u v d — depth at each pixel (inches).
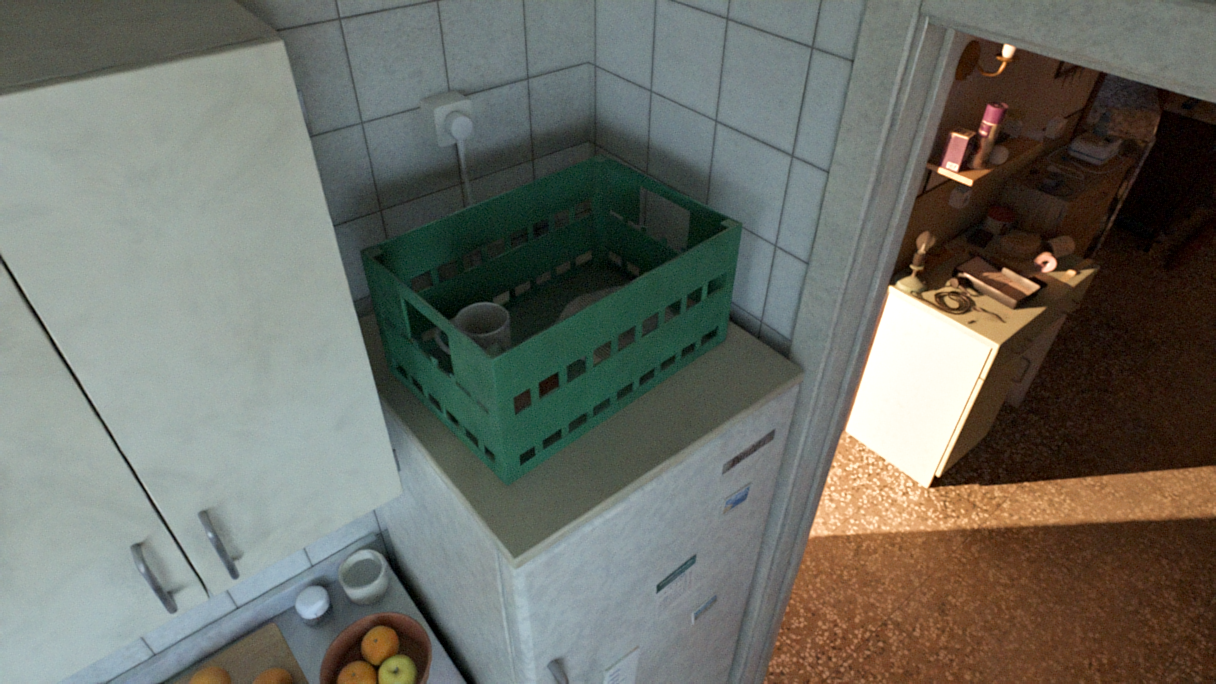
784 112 39.70
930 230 106.41
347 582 58.66
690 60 43.65
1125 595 98.94
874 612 96.55
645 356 40.70
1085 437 121.23
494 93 47.86
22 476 28.06
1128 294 152.65
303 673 54.22
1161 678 90.24
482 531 36.18
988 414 109.93
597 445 39.58
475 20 44.42
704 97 43.96
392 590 60.24
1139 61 25.86
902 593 98.74
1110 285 155.08
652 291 38.05
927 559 102.87
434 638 57.11
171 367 29.66
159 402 30.09
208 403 31.55
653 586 46.14
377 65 41.96
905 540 105.25
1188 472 115.71
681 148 47.38
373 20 40.54
